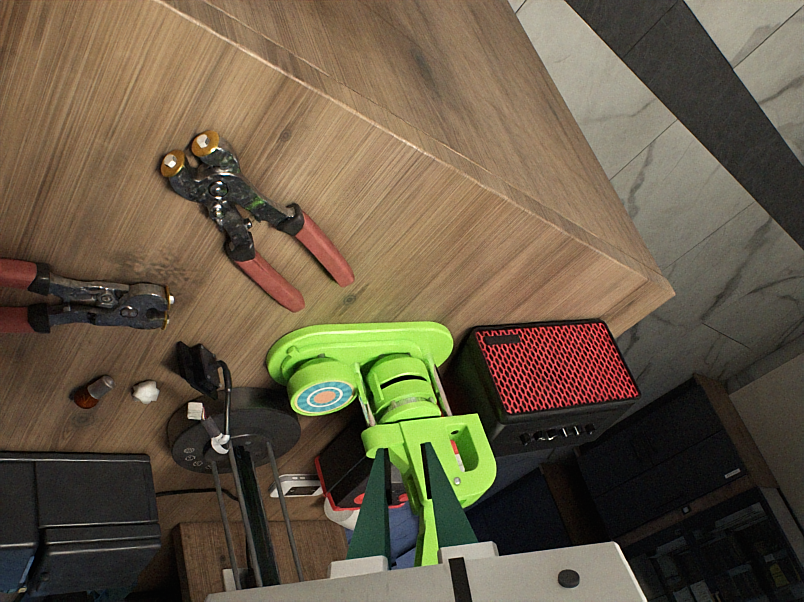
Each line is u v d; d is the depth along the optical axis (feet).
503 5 3.460
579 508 12.451
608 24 4.270
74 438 2.392
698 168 5.887
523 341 2.614
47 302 1.760
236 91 1.390
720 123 5.445
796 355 10.507
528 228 2.106
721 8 4.428
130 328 1.953
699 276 7.691
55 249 1.612
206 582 3.336
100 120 1.355
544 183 2.298
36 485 2.313
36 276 1.598
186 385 2.308
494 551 0.664
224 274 1.870
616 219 2.770
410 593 0.586
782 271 8.235
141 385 2.185
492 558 0.614
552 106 3.031
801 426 10.401
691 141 5.534
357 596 0.590
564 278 2.436
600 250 2.359
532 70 3.130
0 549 2.154
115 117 1.359
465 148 1.916
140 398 2.208
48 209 1.506
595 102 4.828
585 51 4.403
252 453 2.616
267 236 1.790
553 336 2.652
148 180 1.518
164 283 1.830
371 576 0.610
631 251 2.667
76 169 1.438
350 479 2.963
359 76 1.643
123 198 1.541
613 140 5.239
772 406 10.734
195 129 1.439
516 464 11.936
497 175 1.992
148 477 2.583
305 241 1.766
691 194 6.204
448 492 0.795
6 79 1.229
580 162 2.846
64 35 1.193
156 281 1.813
